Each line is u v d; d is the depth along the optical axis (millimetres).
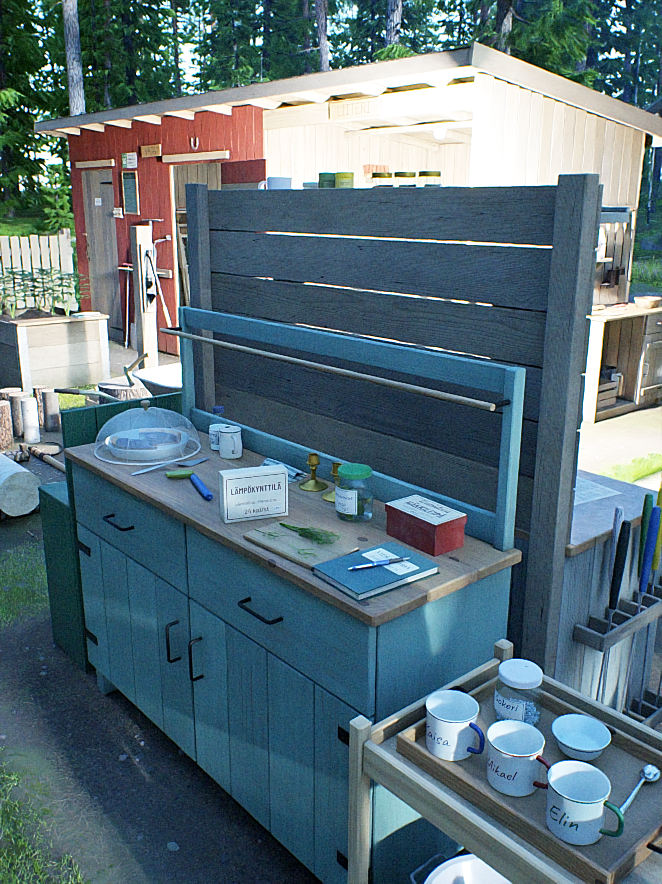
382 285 2121
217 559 1943
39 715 2628
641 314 6224
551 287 1684
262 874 2011
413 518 1795
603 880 1094
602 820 1175
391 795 1706
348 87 5680
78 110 18600
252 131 7004
